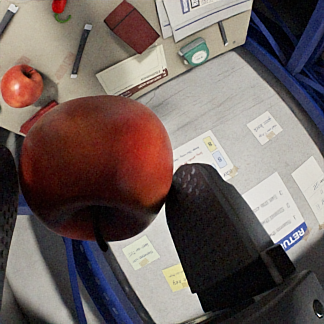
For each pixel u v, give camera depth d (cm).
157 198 5.9
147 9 23.2
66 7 16.5
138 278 42.6
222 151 45.8
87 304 43.2
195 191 6.4
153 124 6.1
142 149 5.3
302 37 25.1
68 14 17.7
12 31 14.6
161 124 6.7
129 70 34.1
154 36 24.4
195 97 51.0
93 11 19.3
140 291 41.6
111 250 45.9
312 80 35.0
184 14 25.5
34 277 49.0
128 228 7.0
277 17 34.6
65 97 31.6
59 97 30.6
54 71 25.0
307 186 38.7
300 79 34.8
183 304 38.6
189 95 51.6
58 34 19.6
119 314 34.6
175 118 50.8
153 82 41.8
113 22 20.2
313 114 34.3
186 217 6.8
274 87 46.6
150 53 32.5
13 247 53.9
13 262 52.5
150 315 39.3
